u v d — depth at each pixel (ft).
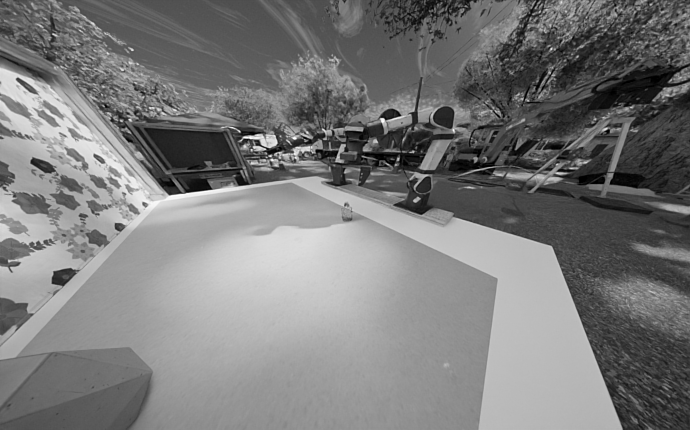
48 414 0.322
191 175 9.489
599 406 0.489
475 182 13.139
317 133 2.222
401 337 0.659
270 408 0.476
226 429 0.439
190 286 0.881
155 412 0.465
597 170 14.553
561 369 0.571
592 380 0.544
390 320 0.723
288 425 0.447
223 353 0.600
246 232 1.439
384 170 20.069
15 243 0.785
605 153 14.292
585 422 0.460
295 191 2.773
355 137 1.358
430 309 0.775
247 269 1.009
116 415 0.404
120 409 0.412
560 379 0.546
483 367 0.572
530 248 1.269
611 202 8.240
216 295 0.831
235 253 1.156
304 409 0.475
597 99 8.675
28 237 0.840
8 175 0.889
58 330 0.665
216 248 1.209
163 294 0.832
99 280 0.911
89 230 1.164
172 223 1.583
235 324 0.697
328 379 0.537
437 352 0.612
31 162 1.029
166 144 7.341
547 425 0.454
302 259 1.105
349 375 0.547
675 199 9.617
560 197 9.663
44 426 0.316
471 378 0.544
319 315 0.740
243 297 0.822
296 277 0.953
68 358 0.379
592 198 8.886
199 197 2.380
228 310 0.756
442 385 0.527
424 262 1.094
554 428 0.449
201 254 1.141
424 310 0.770
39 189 0.996
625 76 7.751
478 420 0.460
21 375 0.329
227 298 0.815
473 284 0.922
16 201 0.867
